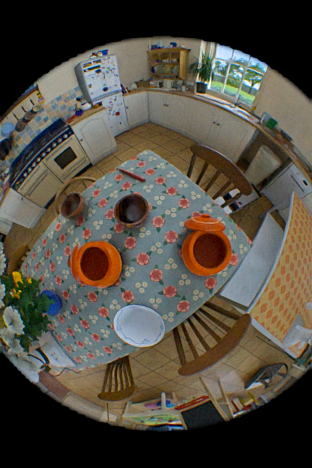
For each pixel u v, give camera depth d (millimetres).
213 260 509
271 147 1101
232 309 1104
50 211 1429
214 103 882
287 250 566
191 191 611
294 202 679
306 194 767
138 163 666
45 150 764
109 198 600
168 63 590
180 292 485
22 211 965
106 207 587
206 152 612
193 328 584
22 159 661
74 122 770
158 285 493
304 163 679
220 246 508
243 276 992
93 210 583
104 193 610
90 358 356
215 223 432
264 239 1088
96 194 609
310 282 478
